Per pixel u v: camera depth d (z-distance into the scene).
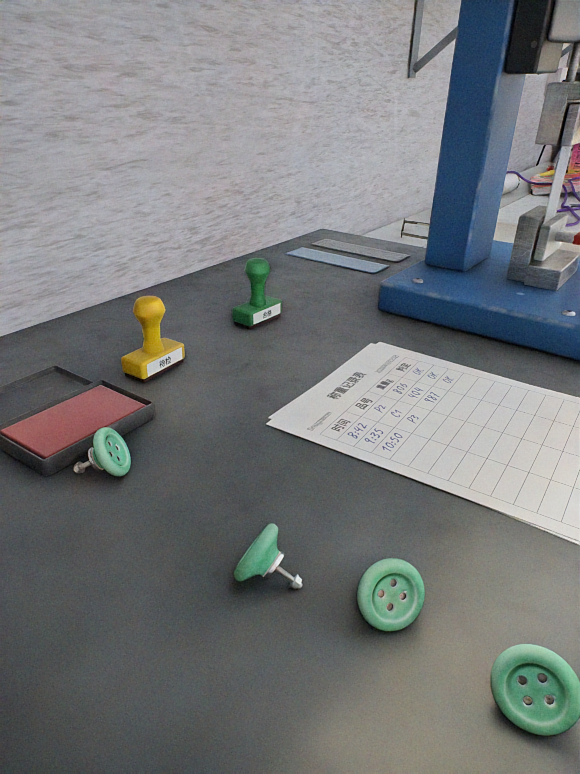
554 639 0.330
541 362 0.639
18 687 0.299
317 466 0.465
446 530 0.404
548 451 0.488
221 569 0.369
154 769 0.266
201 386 0.577
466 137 0.717
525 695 0.284
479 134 0.707
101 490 0.434
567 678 0.275
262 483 0.445
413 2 1.190
